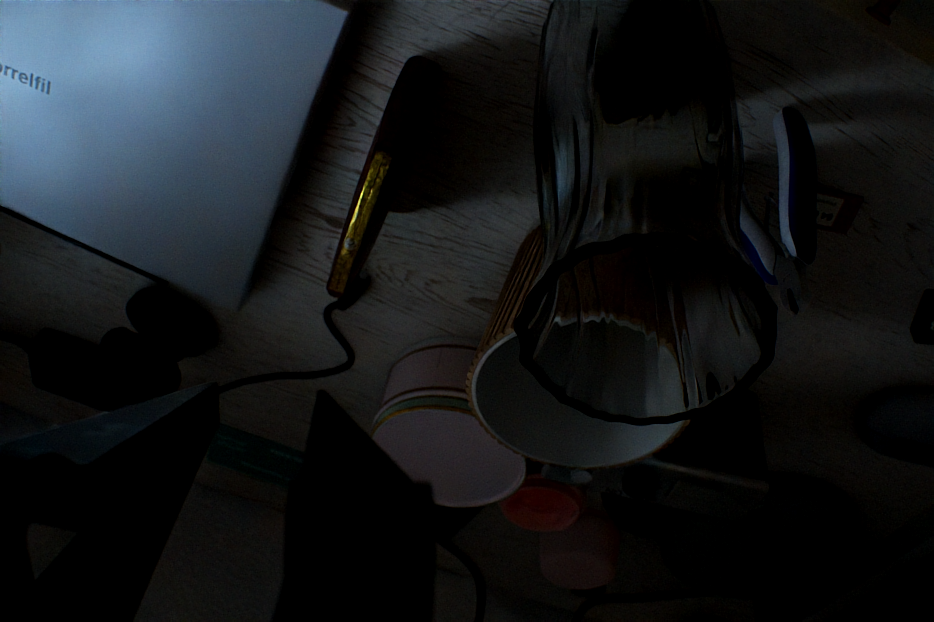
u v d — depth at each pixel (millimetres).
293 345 525
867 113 360
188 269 460
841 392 481
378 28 371
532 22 358
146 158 411
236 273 456
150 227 443
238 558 630
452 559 674
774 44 346
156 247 452
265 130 389
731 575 594
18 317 552
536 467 525
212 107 384
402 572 99
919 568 582
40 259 508
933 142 363
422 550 99
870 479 531
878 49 338
